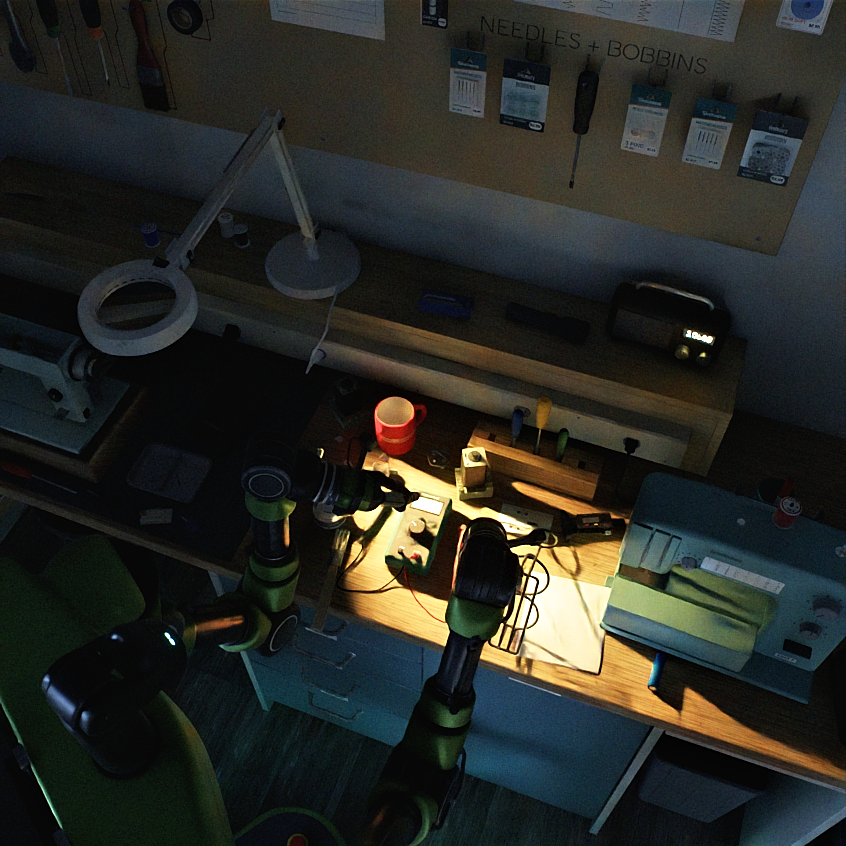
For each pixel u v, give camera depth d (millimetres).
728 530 1371
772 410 1867
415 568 1640
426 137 1649
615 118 1481
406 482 1788
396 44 1525
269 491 1248
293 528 1725
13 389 1841
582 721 1684
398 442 1794
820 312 1639
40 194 2042
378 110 1642
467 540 1231
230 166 1443
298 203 1701
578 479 1718
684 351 1657
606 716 1628
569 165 1583
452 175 1693
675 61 1370
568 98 1485
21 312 2084
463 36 1468
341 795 2259
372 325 1812
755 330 1726
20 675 909
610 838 2188
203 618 1277
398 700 1958
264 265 1885
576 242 1726
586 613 1610
